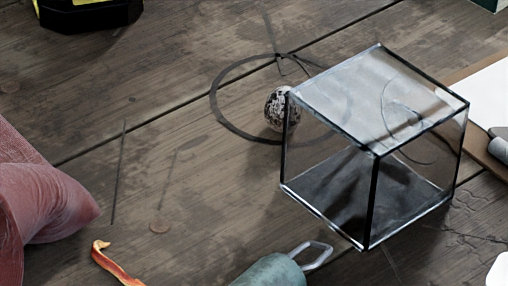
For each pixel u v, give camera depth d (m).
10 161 0.822
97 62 0.906
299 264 0.765
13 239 0.686
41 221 0.722
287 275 0.716
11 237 0.685
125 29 0.937
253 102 0.879
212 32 0.938
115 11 0.926
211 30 0.940
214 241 0.777
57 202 0.731
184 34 0.935
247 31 0.941
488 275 0.755
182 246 0.773
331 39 0.937
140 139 0.846
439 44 0.937
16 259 0.689
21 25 0.936
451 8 0.972
